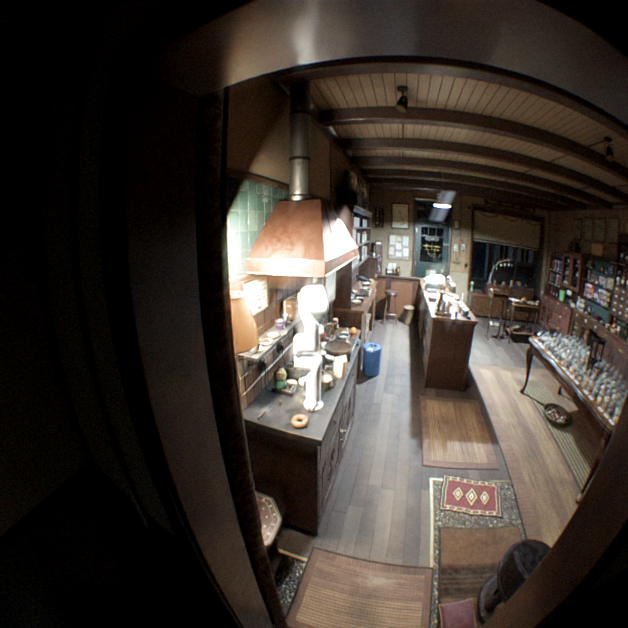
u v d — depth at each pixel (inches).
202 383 18.87
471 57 9.18
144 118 11.09
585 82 5.85
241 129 53.60
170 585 29.50
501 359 165.25
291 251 60.24
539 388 124.00
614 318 102.47
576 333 150.61
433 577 49.58
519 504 62.50
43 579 9.74
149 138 11.83
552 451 78.43
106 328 14.19
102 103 10.68
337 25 8.88
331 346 97.45
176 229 15.29
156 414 14.29
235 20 7.97
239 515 25.17
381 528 67.63
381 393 138.54
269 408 63.82
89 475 23.37
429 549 58.18
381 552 59.99
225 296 20.71
